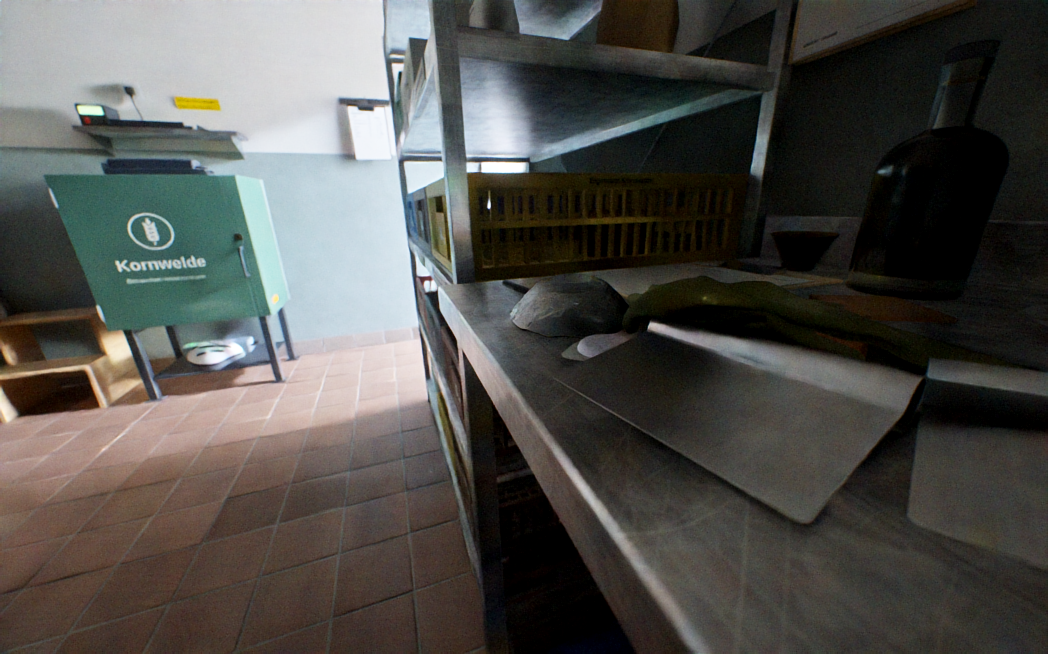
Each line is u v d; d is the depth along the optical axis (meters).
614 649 0.759
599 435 0.193
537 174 0.621
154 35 2.006
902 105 0.552
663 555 0.127
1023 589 0.114
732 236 0.805
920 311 0.369
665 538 0.134
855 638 0.102
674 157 0.985
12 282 2.099
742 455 0.167
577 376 0.248
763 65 0.735
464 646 0.908
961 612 0.108
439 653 0.895
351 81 2.357
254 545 1.194
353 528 1.250
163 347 2.430
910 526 0.136
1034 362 0.266
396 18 1.229
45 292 2.158
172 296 1.980
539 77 0.680
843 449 0.163
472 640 0.920
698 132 0.902
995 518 0.134
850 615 0.108
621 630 0.792
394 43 1.417
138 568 1.126
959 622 0.105
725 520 0.140
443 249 0.791
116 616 0.993
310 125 2.352
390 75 1.542
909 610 0.109
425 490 1.409
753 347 0.235
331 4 2.216
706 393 0.213
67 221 1.759
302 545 1.190
